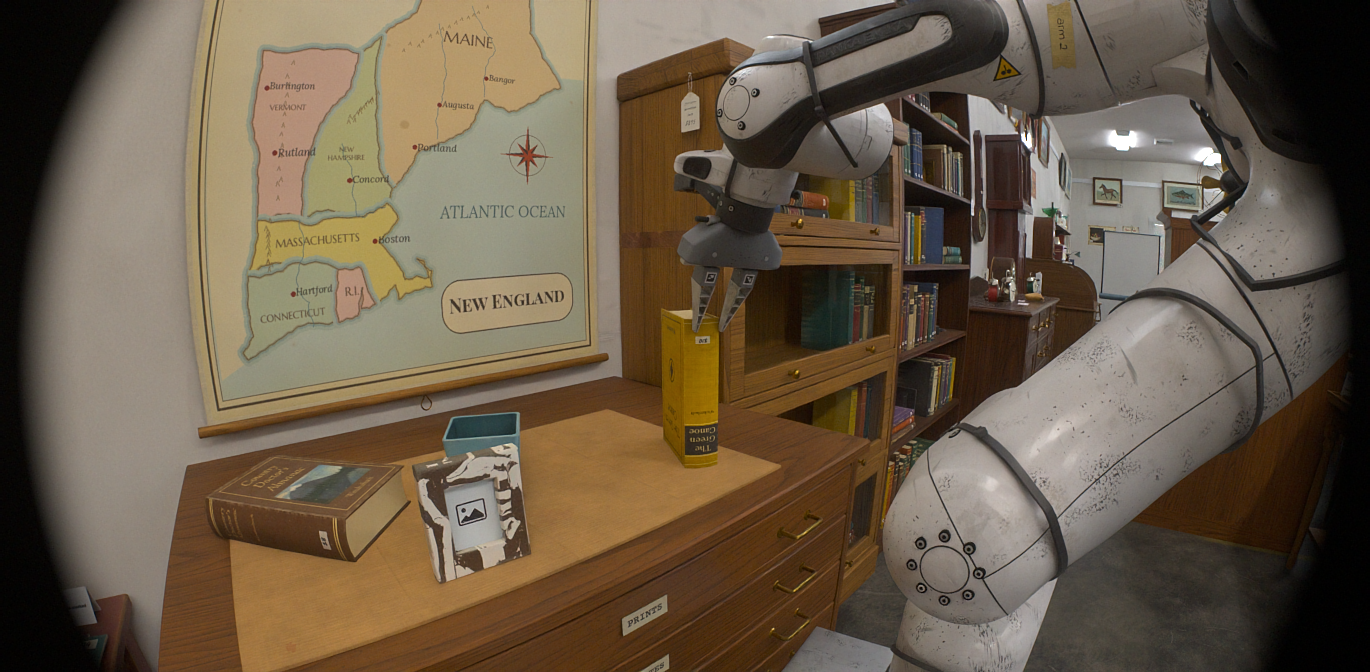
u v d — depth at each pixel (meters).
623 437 0.827
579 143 1.063
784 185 0.546
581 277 1.119
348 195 0.753
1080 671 1.120
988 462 0.240
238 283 0.641
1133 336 0.223
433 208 0.868
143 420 0.553
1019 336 2.240
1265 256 0.158
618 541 0.523
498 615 0.399
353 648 0.329
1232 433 0.183
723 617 0.618
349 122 0.728
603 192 1.157
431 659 0.336
